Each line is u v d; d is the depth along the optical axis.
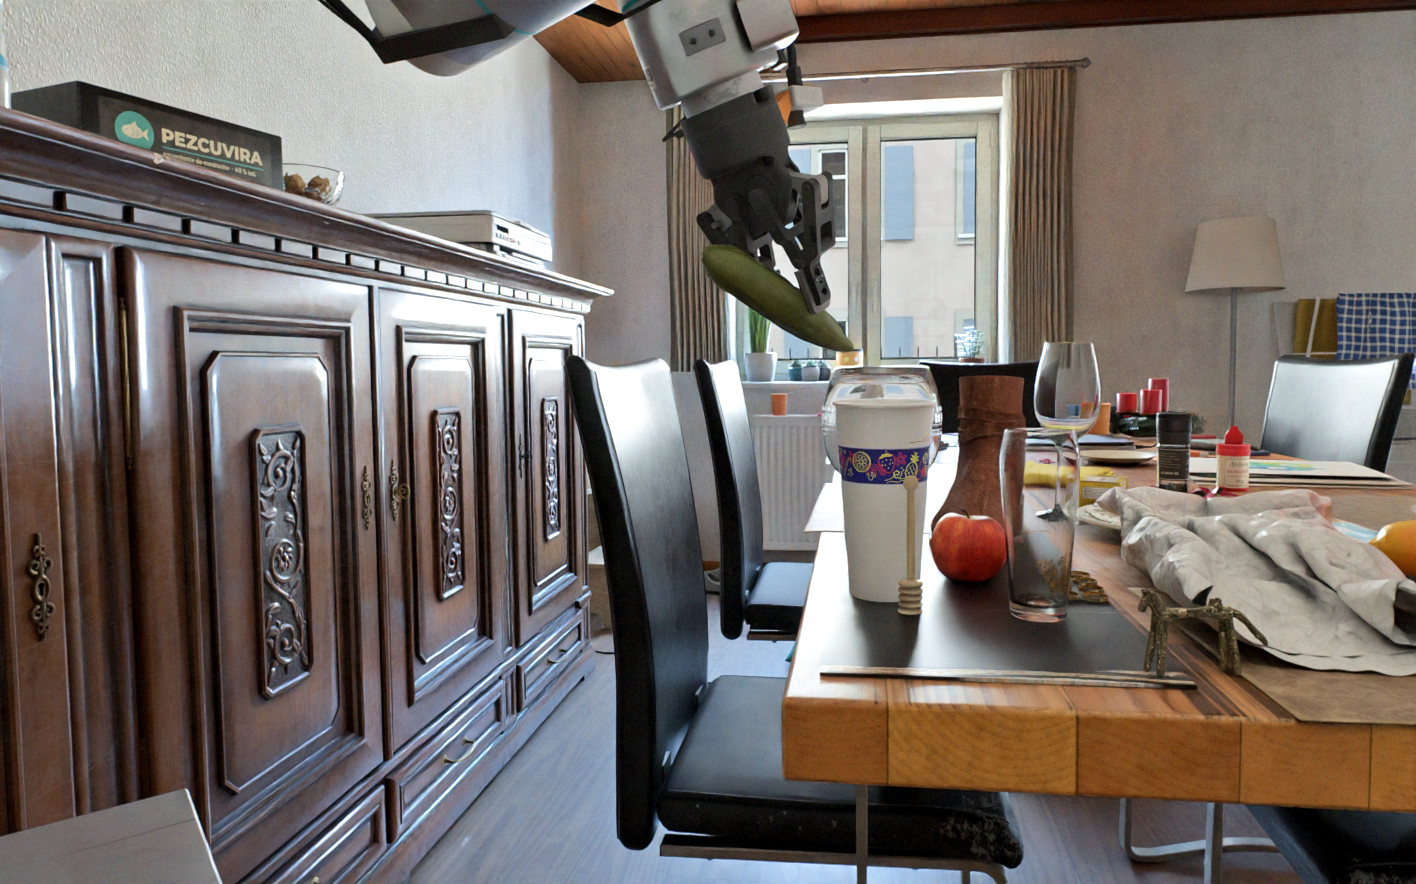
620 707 1.055
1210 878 1.288
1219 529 0.782
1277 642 0.621
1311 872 0.941
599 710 2.519
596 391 1.022
